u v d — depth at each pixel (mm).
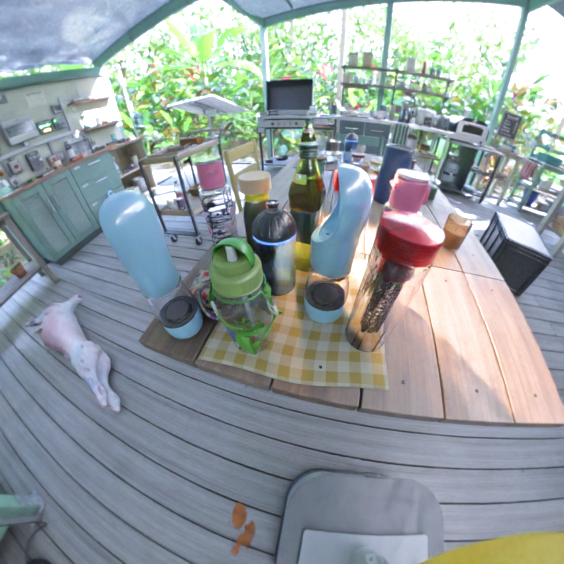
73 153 1672
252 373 310
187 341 351
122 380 979
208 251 535
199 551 484
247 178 353
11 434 658
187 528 540
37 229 1450
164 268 261
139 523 527
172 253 1792
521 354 284
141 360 1072
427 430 770
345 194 202
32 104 1215
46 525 420
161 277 261
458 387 266
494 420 220
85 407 848
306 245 411
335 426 834
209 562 458
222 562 462
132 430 801
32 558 311
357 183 199
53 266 1796
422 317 366
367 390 282
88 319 1278
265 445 789
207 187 359
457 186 2661
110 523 504
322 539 369
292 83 2624
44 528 413
